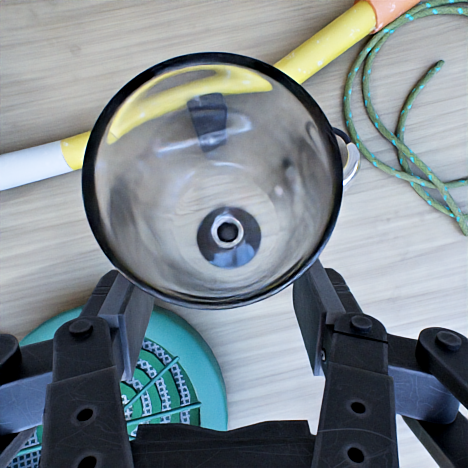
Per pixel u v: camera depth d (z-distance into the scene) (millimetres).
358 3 283
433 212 294
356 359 83
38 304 285
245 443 66
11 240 288
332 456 57
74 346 85
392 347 94
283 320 287
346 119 295
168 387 268
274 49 302
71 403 65
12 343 86
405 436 282
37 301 285
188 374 248
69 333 89
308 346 116
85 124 295
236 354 284
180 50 301
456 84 301
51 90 297
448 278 291
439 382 87
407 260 291
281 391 283
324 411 64
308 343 115
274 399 282
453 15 305
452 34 304
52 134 295
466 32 304
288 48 302
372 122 298
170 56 300
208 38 302
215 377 250
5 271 287
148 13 302
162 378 272
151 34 301
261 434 68
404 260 291
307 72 281
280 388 283
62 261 288
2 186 275
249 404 282
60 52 299
